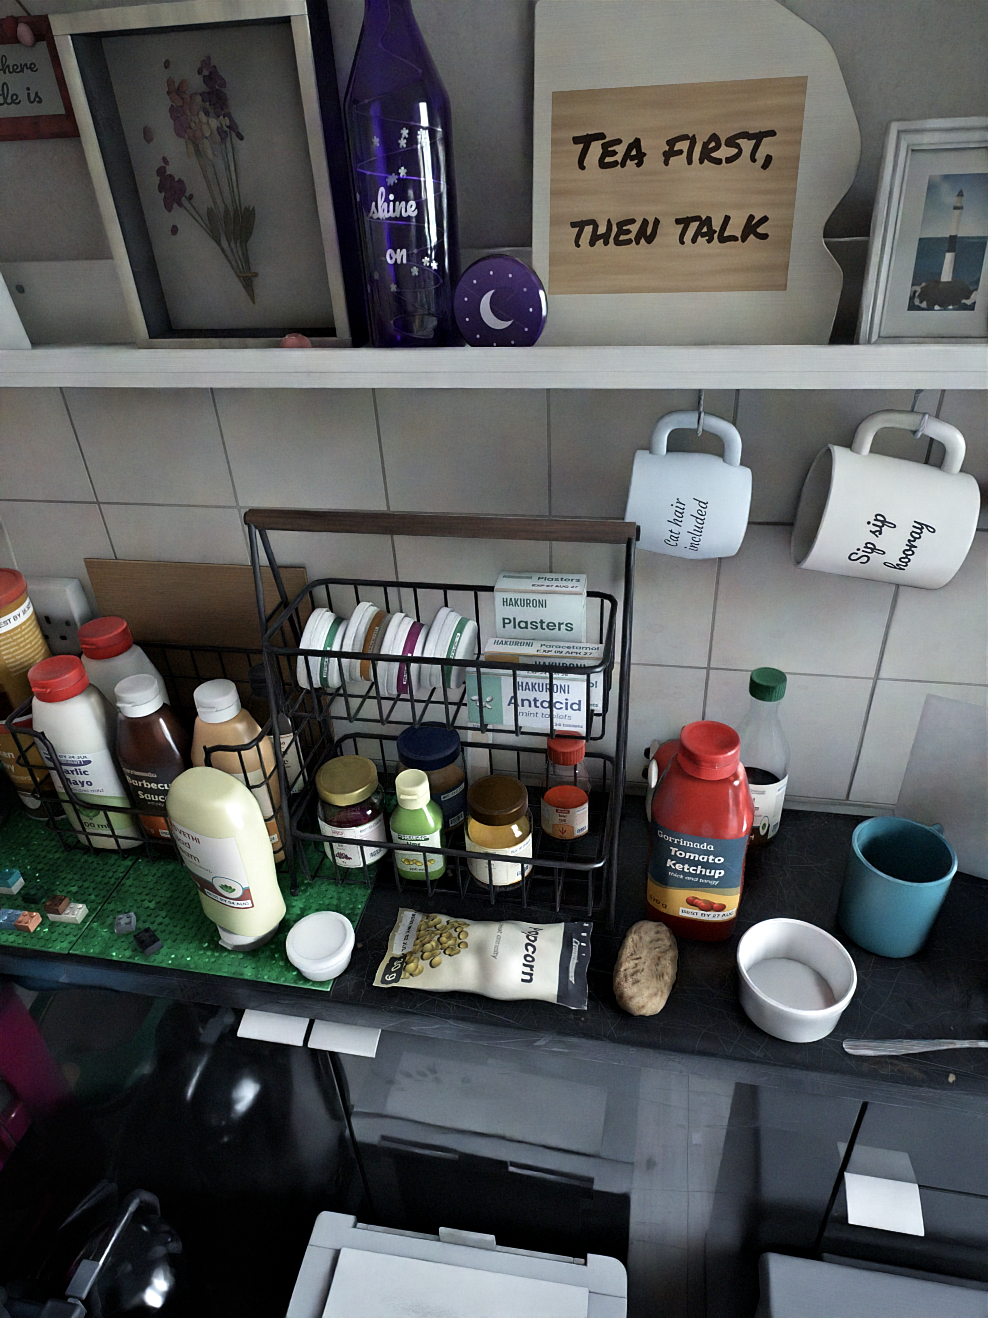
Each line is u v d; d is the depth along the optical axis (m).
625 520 0.656
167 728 0.784
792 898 0.792
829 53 0.547
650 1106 0.759
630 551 0.632
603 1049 0.692
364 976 0.741
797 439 0.692
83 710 0.791
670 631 0.812
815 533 0.703
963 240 0.542
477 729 0.701
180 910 0.813
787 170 0.571
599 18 0.565
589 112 0.583
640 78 0.571
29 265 0.731
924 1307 0.766
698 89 0.567
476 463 0.756
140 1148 1.009
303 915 0.801
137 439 0.807
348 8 0.596
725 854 0.692
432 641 0.702
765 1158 0.770
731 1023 0.687
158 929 0.795
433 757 0.799
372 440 0.763
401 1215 0.976
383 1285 0.850
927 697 0.738
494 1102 0.805
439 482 0.772
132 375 0.656
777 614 0.781
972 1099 0.639
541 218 0.610
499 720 0.695
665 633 0.814
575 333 0.629
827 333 0.597
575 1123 0.798
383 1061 0.802
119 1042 0.878
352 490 0.794
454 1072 0.790
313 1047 0.746
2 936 0.797
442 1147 0.871
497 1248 0.883
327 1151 0.924
